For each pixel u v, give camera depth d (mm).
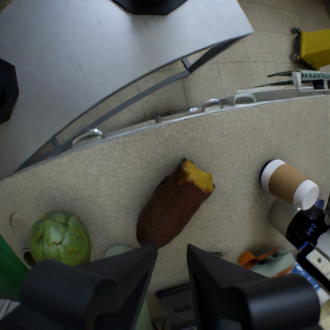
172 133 233
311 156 299
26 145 357
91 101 361
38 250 153
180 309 269
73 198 236
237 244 332
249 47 1022
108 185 240
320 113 269
